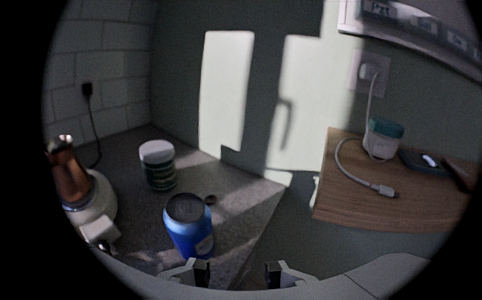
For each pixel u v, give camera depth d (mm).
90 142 345
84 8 221
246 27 373
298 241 445
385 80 272
